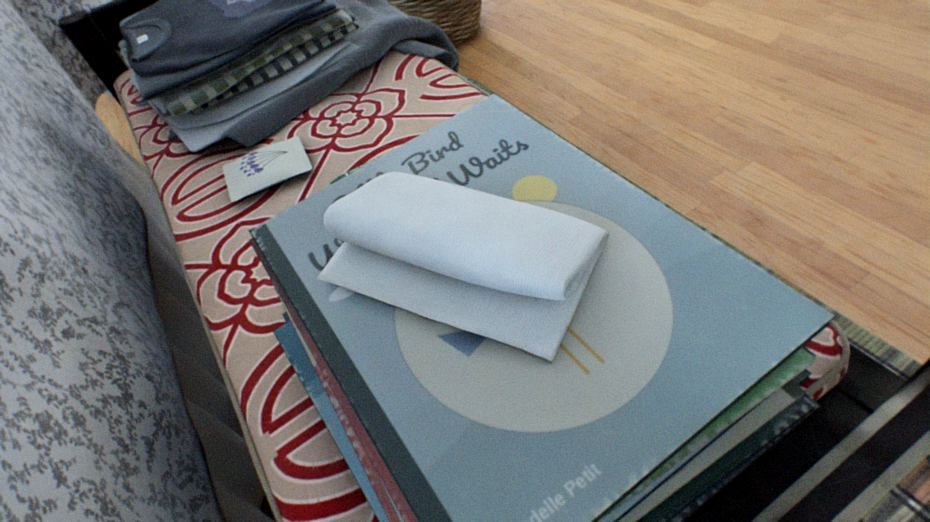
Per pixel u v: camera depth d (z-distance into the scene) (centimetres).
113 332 51.9
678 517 30.8
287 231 36.0
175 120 69.4
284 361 44.9
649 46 151.2
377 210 30.1
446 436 25.1
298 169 59.0
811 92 125.7
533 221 28.8
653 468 22.7
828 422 38.0
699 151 120.1
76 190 69.7
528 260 25.9
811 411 33.2
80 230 63.0
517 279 25.5
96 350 47.9
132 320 57.3
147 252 80.8
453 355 27.8
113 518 37.4
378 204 30.7
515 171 35.9
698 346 25.8
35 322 42.8
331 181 58.8
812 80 128.4
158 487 45.9
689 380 24.8
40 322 43.4
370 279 30.7
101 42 87.3
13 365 37.8
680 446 23.1
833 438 37.2
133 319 57.6
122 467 42.3
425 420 25.8
